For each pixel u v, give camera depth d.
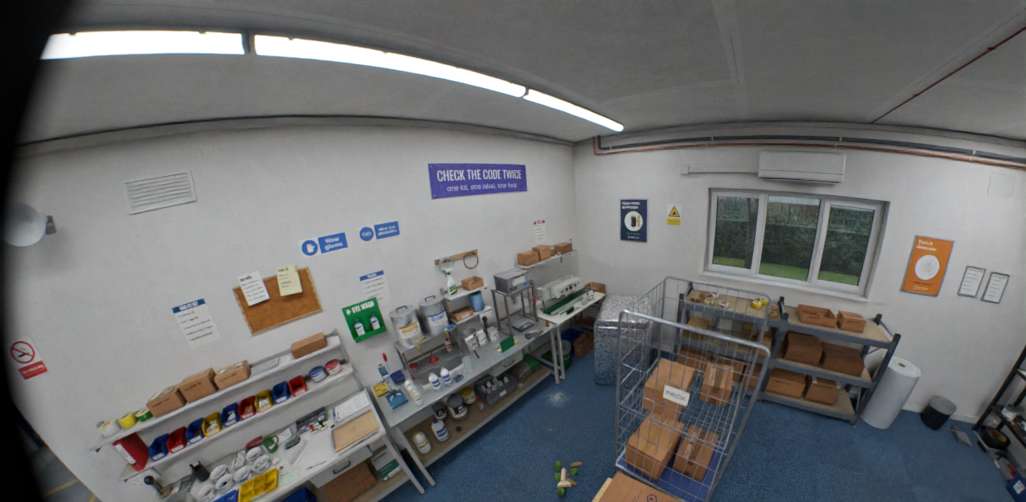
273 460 0.930
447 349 2.341
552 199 3.476
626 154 3.202
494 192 2.672
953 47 0.410
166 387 0.589
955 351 1.397
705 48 1.034
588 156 3.541
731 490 1.643
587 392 3.003
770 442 1.995
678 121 2.475
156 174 0.499
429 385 1.873
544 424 2.537
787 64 1.029
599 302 3.746
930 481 1.048
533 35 0.951
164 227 0.582
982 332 1.188
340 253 1.552
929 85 0.715
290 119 1.048
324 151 1.314
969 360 1.295
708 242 3.034
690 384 1.625
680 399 1.290
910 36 0.488
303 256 1.327
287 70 0.666
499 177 2.686
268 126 0.963
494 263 2.856
